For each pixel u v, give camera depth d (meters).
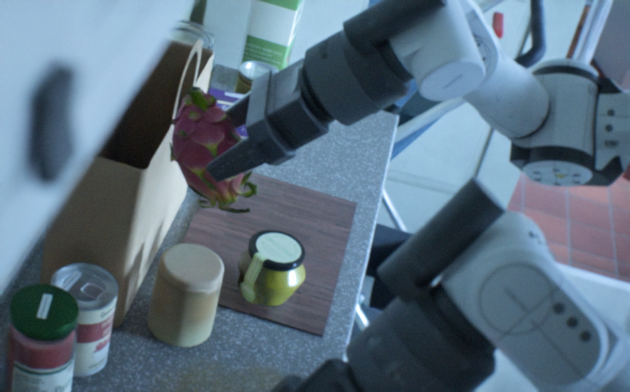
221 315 1.365
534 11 2.095
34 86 0.226
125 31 0.300
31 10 0.209
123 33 0.294
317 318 1.386
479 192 0.722
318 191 1.635
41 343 1.074
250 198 1.583
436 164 2.897
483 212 0.722
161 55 1.464
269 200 1.587
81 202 1.228
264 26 1.774
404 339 0.727
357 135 1.791
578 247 3.233
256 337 1.342
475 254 0.724
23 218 0.247
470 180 0.733
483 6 2.348
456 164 2.886
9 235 0.239
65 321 1.072
